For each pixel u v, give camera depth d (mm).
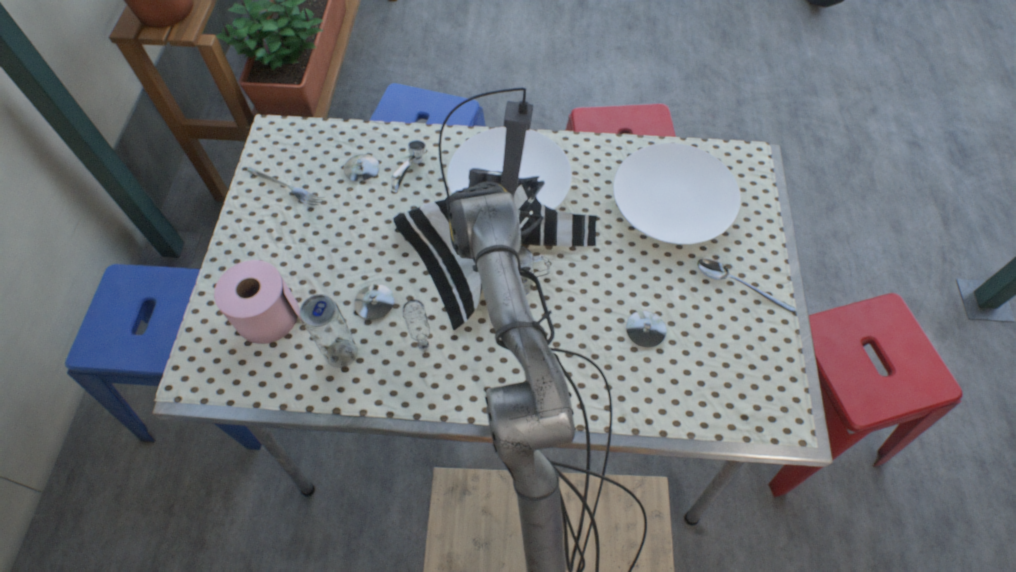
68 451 1802
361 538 1690
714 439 1062
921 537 1689
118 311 1509
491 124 2394
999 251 2121
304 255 1237
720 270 1211
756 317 1172
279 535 1694
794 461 1055
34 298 1677
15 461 1646
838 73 2523
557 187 1288
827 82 2499
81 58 1791
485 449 1804
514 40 2616
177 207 2212
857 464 1782
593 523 765
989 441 1813
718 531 1698
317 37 1862
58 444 1795
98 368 1440
